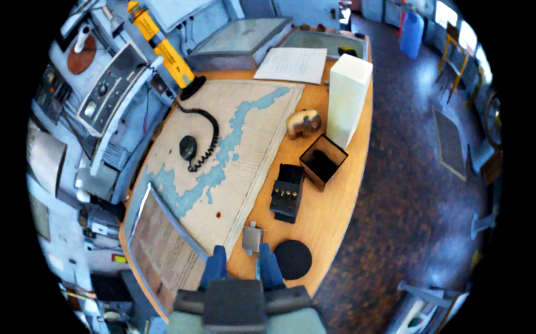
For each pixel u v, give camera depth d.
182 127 0.600
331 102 0.275
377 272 0.796
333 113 0.296
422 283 0.466
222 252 0.142
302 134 0.419
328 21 1.188
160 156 0.577
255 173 0.407
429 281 0.415
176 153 0.543
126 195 0.562
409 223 0.849
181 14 0.467
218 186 0.424
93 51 0.205
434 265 0.474
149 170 0.570
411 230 0.811
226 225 0.369
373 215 1.034
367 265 0.867
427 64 1.370
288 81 0.528
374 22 2.416
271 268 0.114
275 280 0.098
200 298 0.066
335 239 0.286
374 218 1.020
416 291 0.362
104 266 0.410
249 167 0.419
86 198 0.307
